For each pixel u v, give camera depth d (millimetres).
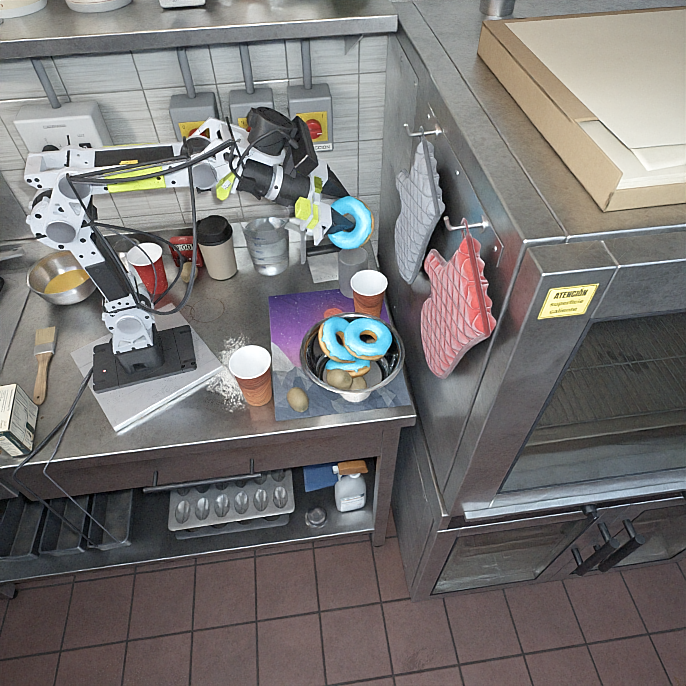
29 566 1522
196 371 1070
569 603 1608
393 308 1243
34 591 1655
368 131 1169
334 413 1015
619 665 1500
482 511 930
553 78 621
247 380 943
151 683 1489
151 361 1045
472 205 619
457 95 694
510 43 692
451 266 620
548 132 606
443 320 689
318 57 1033
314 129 1055
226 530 1549
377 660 1517
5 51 726
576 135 551
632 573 1661
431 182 705
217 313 1197
